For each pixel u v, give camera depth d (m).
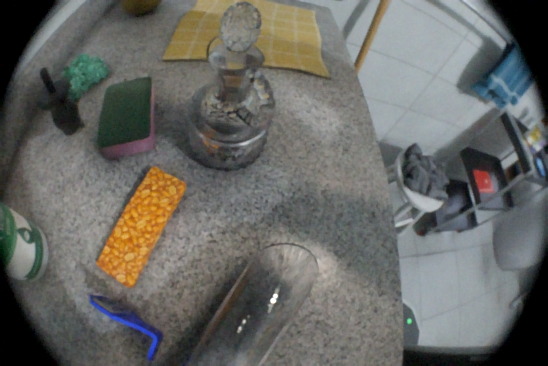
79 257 0.196
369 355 0.209
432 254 1.294
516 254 1.144
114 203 0.230
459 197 1.365
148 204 0.224
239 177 0.271
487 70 0.599
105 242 0.211
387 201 0.295
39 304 0.155
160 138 0.272
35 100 0.241
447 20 0.479
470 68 0.618
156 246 0.222
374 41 0.610
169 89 0.306
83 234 0.207
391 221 0.284
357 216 0.278
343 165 0.304
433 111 0.860
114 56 0.320
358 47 0.639
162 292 0.205
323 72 0.370
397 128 0.984
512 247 1.193
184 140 0.277
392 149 1.133
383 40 0.602
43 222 0.196
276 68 0.359
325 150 0.308
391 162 1.246
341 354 0.207
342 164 0.305
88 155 0.244
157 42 0.347
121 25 0.361
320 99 0.347
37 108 0.252
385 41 0.604
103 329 0.172
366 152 0.321
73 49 0.309
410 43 0.593
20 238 0.134
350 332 0.219
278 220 0.259
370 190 0.297
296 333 0.212
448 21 0.481
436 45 0.575
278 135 0.304
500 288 1.281
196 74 0.326
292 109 0.327
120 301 0.190
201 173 0.264
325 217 0.270
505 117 0.714
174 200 0.232
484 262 1.352
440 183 0.874
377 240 0.270
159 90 0.302
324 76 0.368
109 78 0.298
